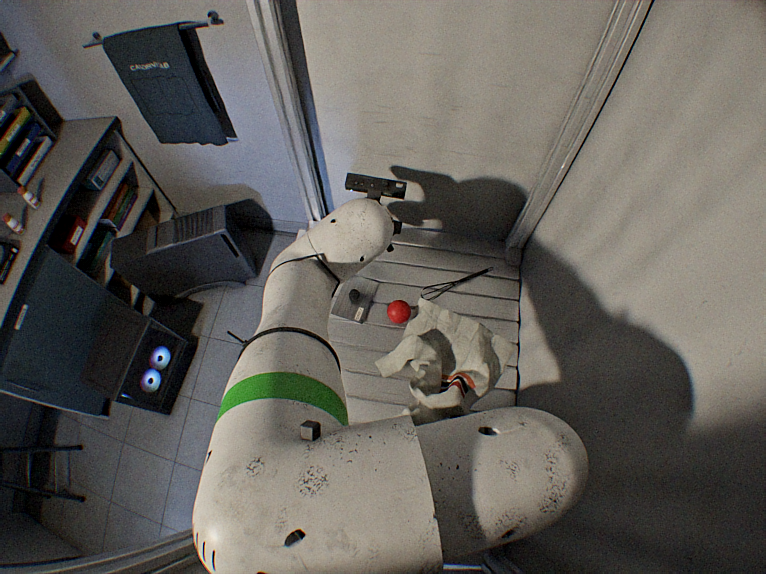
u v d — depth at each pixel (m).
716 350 0.266
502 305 0.957
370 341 0.922
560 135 0.654
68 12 0.879
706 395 0.272
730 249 0.265
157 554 0.367
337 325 0.941
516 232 0.931
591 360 0.527
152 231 1.544
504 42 0.526
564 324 0.650
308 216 1.020
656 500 0.302
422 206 0.970
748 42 0.204
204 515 0.206
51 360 1.233
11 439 1.368
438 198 0.937
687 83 0.317
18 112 1.146
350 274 0.603
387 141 0.785
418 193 0.924
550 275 0.756
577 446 0.225
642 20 0.388
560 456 0.219
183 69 1.054
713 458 0.238
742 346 0.233
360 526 0.196
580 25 0.464
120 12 0.916
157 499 1.476
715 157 0.282
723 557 0.178
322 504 0.202
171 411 1.668
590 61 0.506
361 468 0.217
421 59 0.587
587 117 0.576
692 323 0.309
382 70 0.622
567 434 0.231
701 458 0.253
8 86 1.118
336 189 0.966
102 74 1.169
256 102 1.283
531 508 0.209
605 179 0.545
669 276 0.361
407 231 1.057
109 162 1.535
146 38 0.943
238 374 0.325
